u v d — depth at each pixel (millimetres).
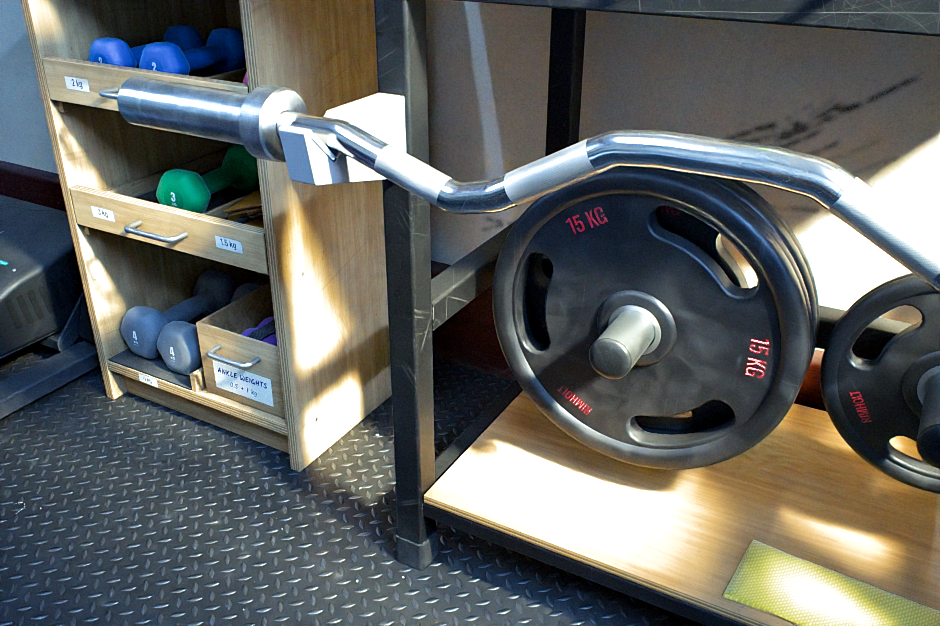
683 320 970
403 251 956
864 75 1133
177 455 1386
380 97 866
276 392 1321
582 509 1080
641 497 1101
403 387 1039
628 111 1312
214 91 831
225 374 1366
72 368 1558
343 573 1152
